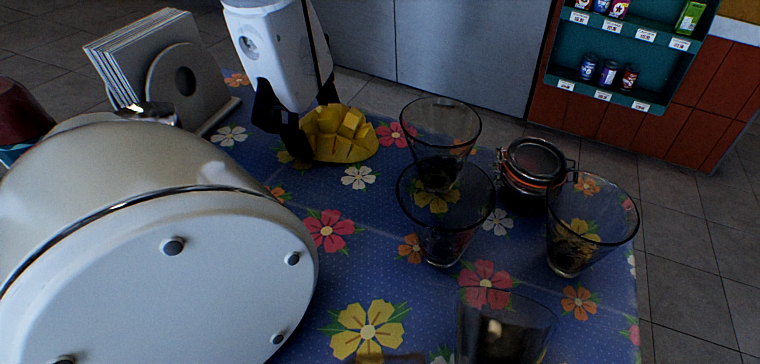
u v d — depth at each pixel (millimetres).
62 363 171
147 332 199
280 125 388
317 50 404
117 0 2253
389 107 1913
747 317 1348
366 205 420
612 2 1435
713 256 1532
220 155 253
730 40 1502
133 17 2145
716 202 1780
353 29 1928
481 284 372
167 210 181
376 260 372
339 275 355
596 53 1671
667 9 1485
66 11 2081
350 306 335
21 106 298
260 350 273
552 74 1673
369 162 469
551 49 1581
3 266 164
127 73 364
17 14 1986
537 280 385
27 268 155
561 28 1641
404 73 2018
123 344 192
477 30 1754
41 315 158
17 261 161
